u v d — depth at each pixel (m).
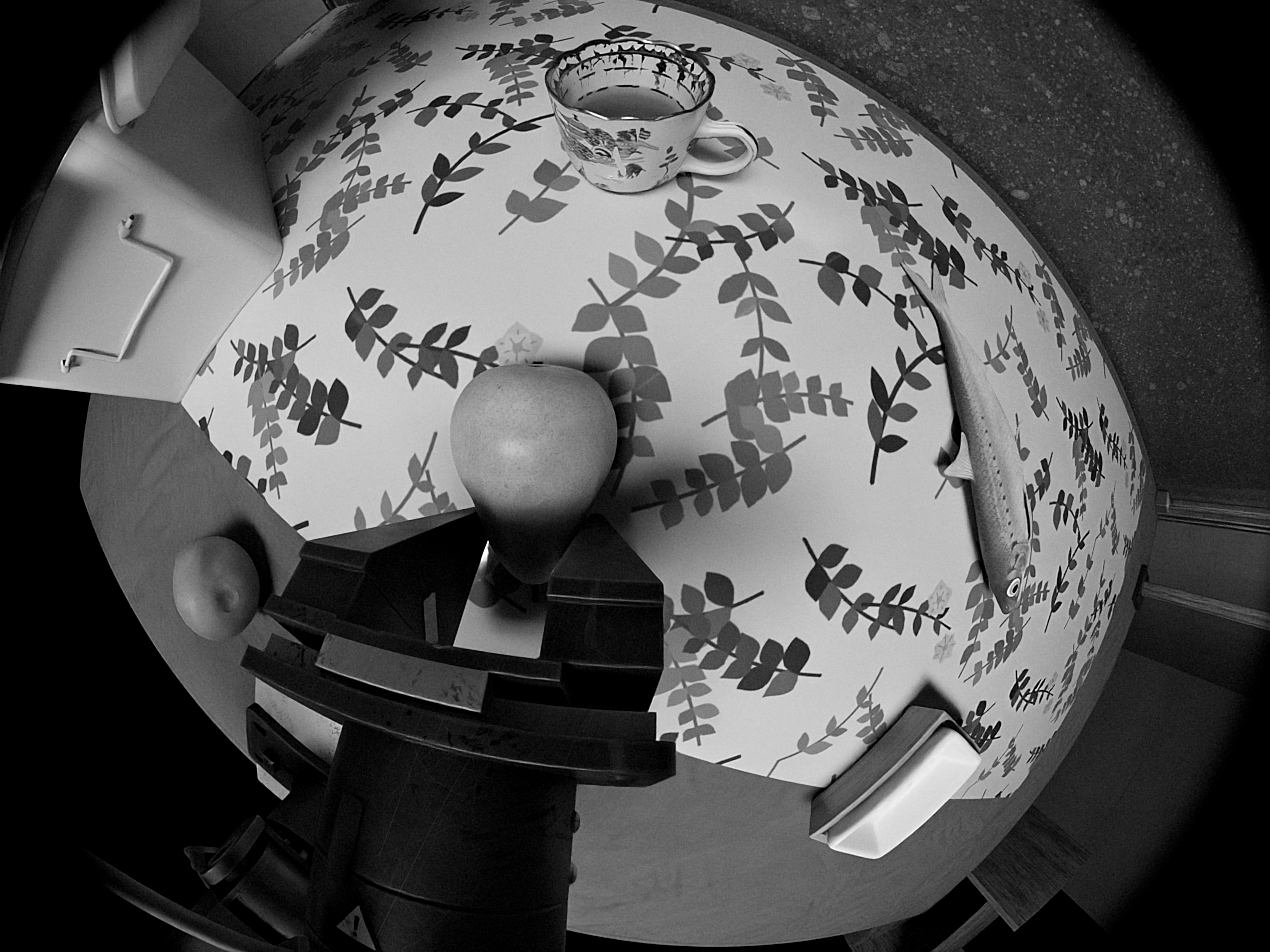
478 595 0.184
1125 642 0.738
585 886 0.197
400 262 0.176
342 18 0.152
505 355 0.181
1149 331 0.128
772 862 0.203
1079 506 0.203
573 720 0.062
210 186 0.092
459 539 0.137
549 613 0.077
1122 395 0.208
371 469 0.180
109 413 0.161
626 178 0.155
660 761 0.053
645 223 0.181
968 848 0.224
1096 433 0.203
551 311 0.181
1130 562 0.219
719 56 0.177
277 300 0.172
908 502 0.192
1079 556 0.205
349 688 0.055
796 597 0.191
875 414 0.189
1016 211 0.190
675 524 0.187
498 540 0.144
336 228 0.173
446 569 0.126
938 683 0.199
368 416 0.179
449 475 0.182
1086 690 0.222
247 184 0.133
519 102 0.174
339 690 0.054
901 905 0.224
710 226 0.182
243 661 0.052
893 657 0.196
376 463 0.180
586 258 0.181
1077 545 0.204
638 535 0.186
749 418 0.187
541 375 0.126
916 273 0.188
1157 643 0.464
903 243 0.187
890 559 0.193
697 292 0.184
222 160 0.102
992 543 0.169
